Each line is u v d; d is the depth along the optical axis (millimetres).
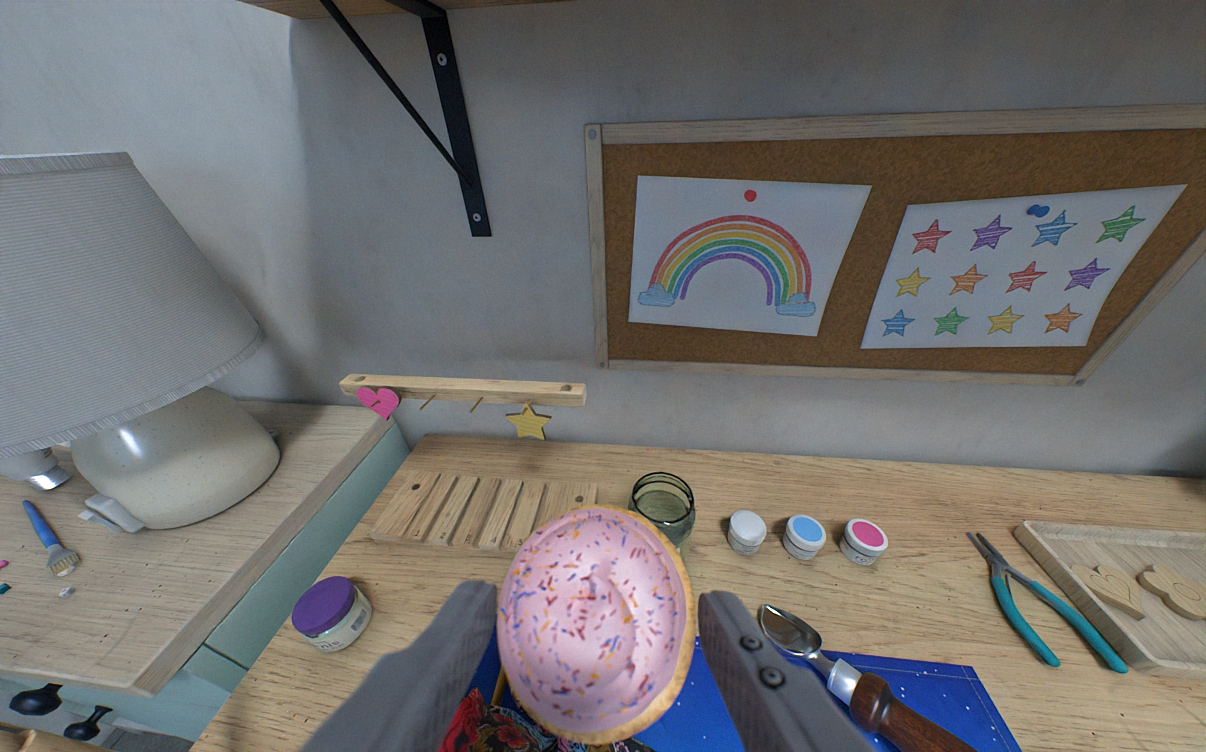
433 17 289
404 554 401
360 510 490
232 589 338
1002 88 281
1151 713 279
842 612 342
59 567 341
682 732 276
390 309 456
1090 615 328
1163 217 309
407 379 352
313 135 351
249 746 277
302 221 402
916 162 306
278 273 444
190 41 319
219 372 328
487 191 364
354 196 381
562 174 348
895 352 408
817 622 335
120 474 333
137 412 284
